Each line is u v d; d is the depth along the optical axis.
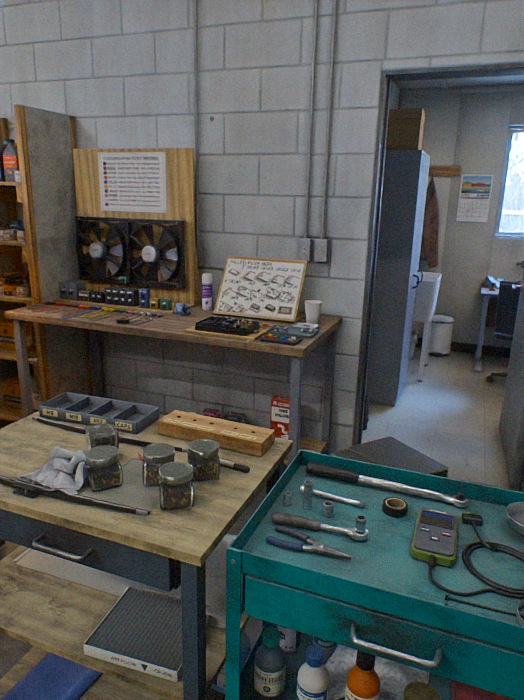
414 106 5.123
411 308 4.157
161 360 3.335
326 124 2.634
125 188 2.970
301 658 1.216
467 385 4.526
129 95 2.973
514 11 2.250
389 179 3.636
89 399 1.597
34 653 1.616
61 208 3.118
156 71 2.884
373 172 2.613
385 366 3.967
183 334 2.397
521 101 4.802
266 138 2.758
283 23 2.590
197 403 3.317
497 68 2.320
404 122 3.568
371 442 1.996
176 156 2.816
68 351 3.322
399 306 3.822
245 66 2.705
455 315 5.460
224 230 2.969
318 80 2.597
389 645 0.900
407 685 1.024
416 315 4.469
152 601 1.304
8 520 1.136
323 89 2.599
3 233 3.050
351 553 1.034
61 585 1.385
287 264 2.746
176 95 2.875
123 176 2.956
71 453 1.207
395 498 1.194
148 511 1.067
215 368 3.207
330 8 2.499
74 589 1.372
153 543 0.984
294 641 1.226
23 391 2.886
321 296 2.860
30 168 2.869
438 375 4.768
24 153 2.820
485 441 3.468
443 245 5.337
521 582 0.967
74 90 3.089
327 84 2.587
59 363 3.261
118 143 3.071
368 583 0.954
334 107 2.601
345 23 2.492
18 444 1.354
